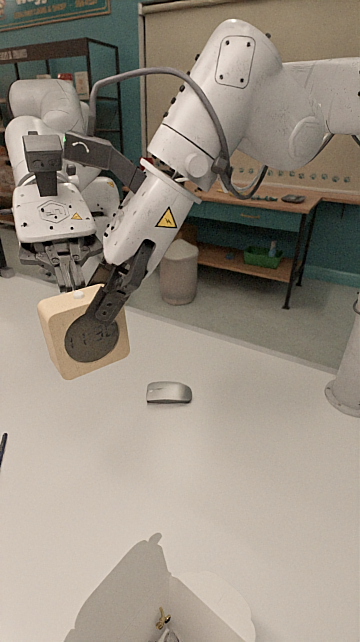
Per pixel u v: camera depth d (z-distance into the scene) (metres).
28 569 0.478
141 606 0.367
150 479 0.607
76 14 3.184
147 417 0.736
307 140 0.334
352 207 2.798
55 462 0.633
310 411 0.759
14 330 1.028
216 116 0.290
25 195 0.447
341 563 0.492
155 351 0.948
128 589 0.342
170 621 0.418
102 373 0.861
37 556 0.493
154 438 0.687
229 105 0.292
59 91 0.666
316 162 2.825
